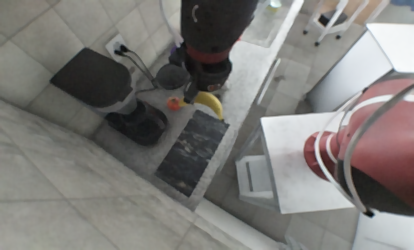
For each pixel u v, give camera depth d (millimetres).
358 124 261
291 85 1803
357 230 1170
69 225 142
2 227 98
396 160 169
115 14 560
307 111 1651
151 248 190
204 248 287
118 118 641
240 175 1306
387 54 810
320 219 1240
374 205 206
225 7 145
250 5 150
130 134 655
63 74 423
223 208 1345
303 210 489
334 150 453
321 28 1867
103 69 413
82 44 510
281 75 1874
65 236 127
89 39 522
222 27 164
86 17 481
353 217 1219
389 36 867
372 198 202
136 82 823
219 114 404
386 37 865
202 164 618
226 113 702
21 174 165
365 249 984
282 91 1779
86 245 132
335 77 1231
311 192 508
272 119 629
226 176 1454
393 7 1740
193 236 317
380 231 951
